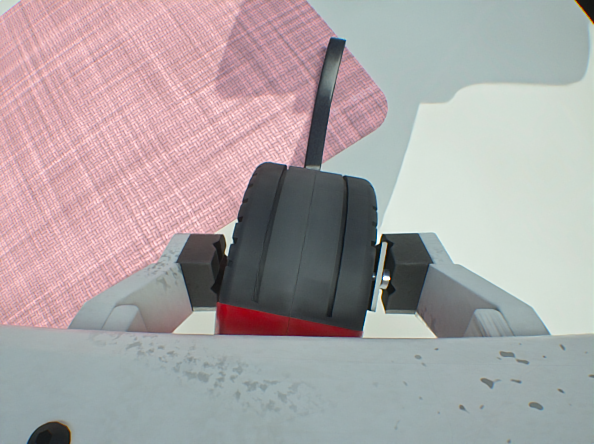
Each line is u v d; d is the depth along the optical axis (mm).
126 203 162
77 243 161
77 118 168
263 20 169
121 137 166
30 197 165
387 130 162
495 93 162
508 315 64
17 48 175
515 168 158
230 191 161
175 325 92
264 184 91
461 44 166
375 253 83
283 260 81
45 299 159
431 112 162
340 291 80
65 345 54
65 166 165
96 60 171
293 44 167
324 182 95
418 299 89
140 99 167
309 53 166
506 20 166
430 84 164
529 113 161
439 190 158
